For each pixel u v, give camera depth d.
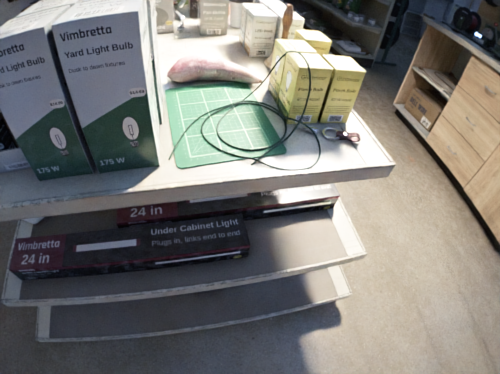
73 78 0.264
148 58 0.320
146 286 0.625
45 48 0.228
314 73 0.427
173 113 0.488
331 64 0.440
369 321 1.091
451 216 1.537
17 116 0.273
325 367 0.957
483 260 1.332
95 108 0.302
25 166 0.368
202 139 0.447
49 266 0.555
